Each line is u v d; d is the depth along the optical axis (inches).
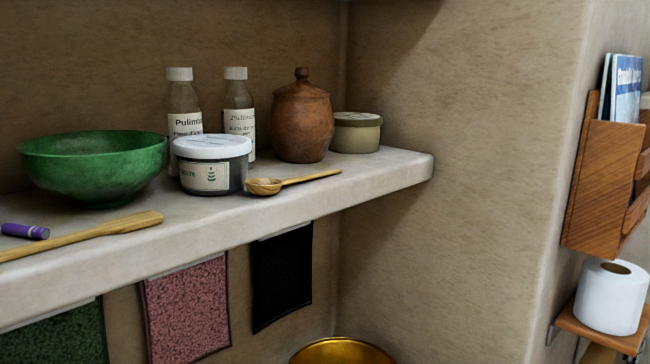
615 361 37.98
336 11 31.96
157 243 15.74
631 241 35.51
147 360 26.48
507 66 25.24
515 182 26.15
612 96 24.53
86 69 20.72
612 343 27.19
